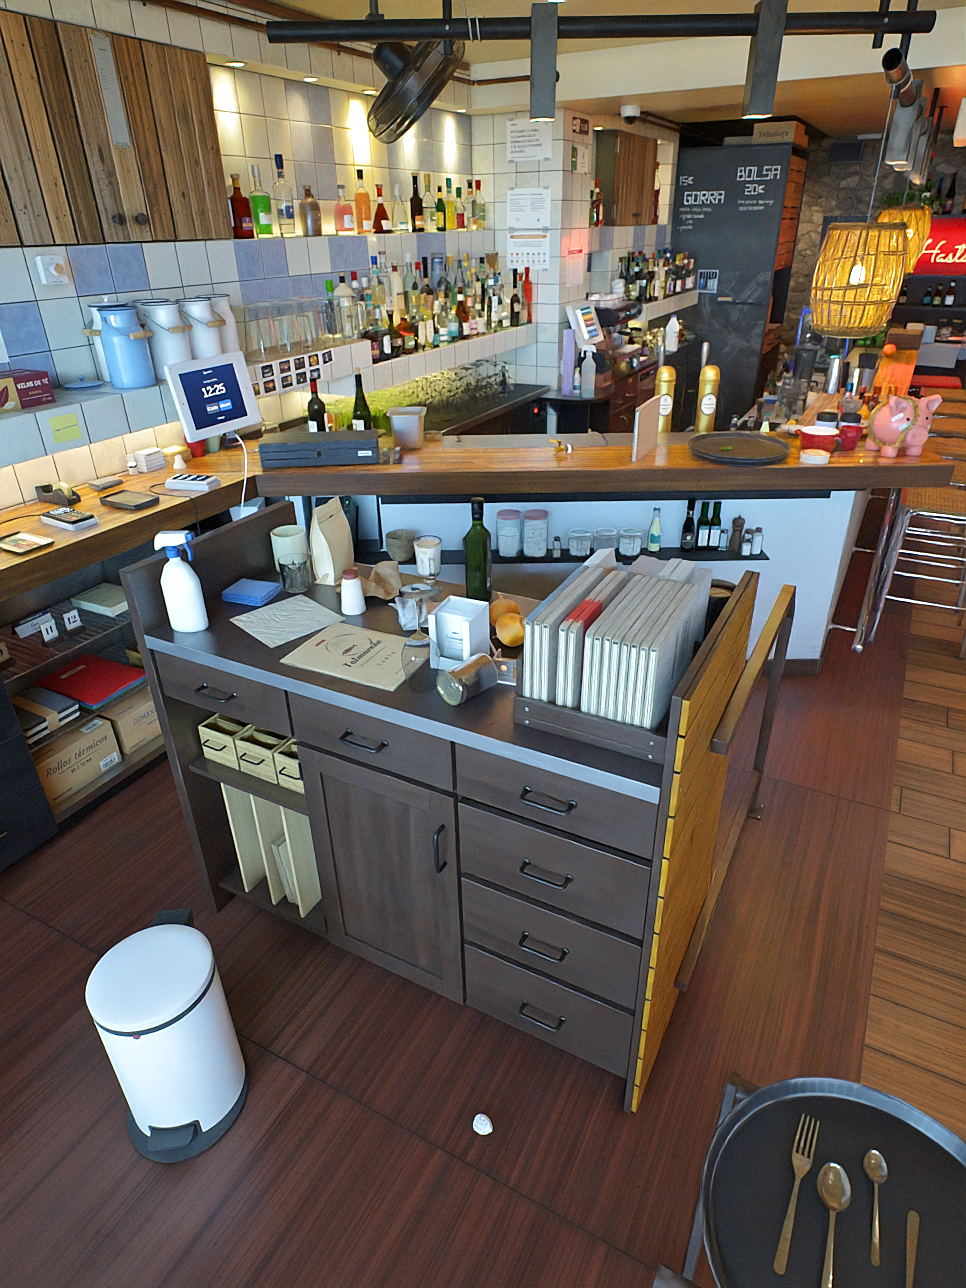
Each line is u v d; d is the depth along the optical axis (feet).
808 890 7.876
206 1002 5.473
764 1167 3.283
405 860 5.969
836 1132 3.403
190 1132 5.675
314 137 11.567
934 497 11.677
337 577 7.005
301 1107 6.026
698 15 8.031
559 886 5.061
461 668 5.170
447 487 9.870
